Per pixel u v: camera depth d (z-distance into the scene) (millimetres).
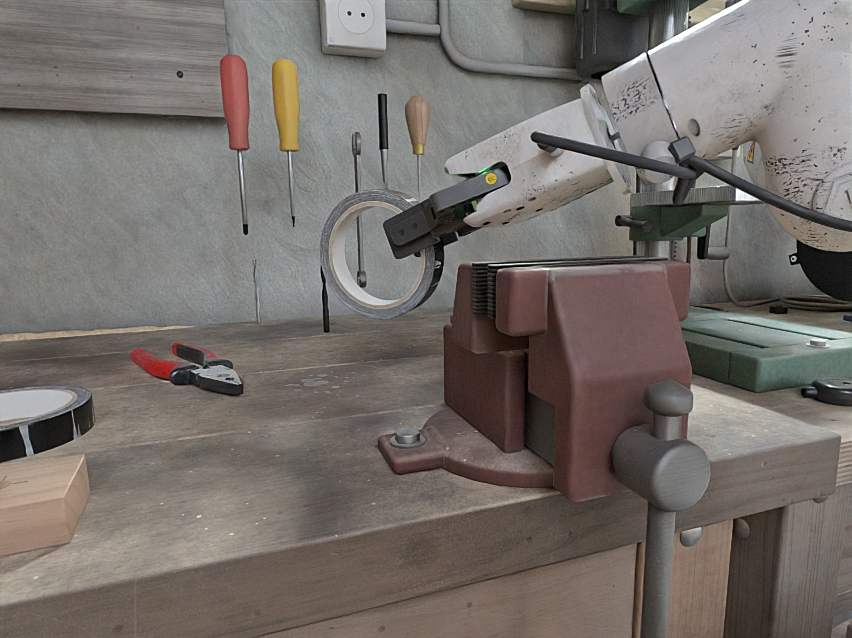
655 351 245
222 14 710
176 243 763
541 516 282
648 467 216
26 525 236
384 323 773
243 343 657
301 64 779
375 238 855
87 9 662
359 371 522
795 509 470
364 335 692
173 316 777
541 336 250
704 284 1090
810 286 1190
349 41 755
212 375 464
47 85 661
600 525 297
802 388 511
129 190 733
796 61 283
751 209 1099
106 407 429
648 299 252
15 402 405
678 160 310
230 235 784
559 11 888
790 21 280
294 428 378
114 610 219
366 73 810
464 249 907
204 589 230
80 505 266
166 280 766
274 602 241
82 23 662
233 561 232
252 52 755
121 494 288
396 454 305
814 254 841
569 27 905
